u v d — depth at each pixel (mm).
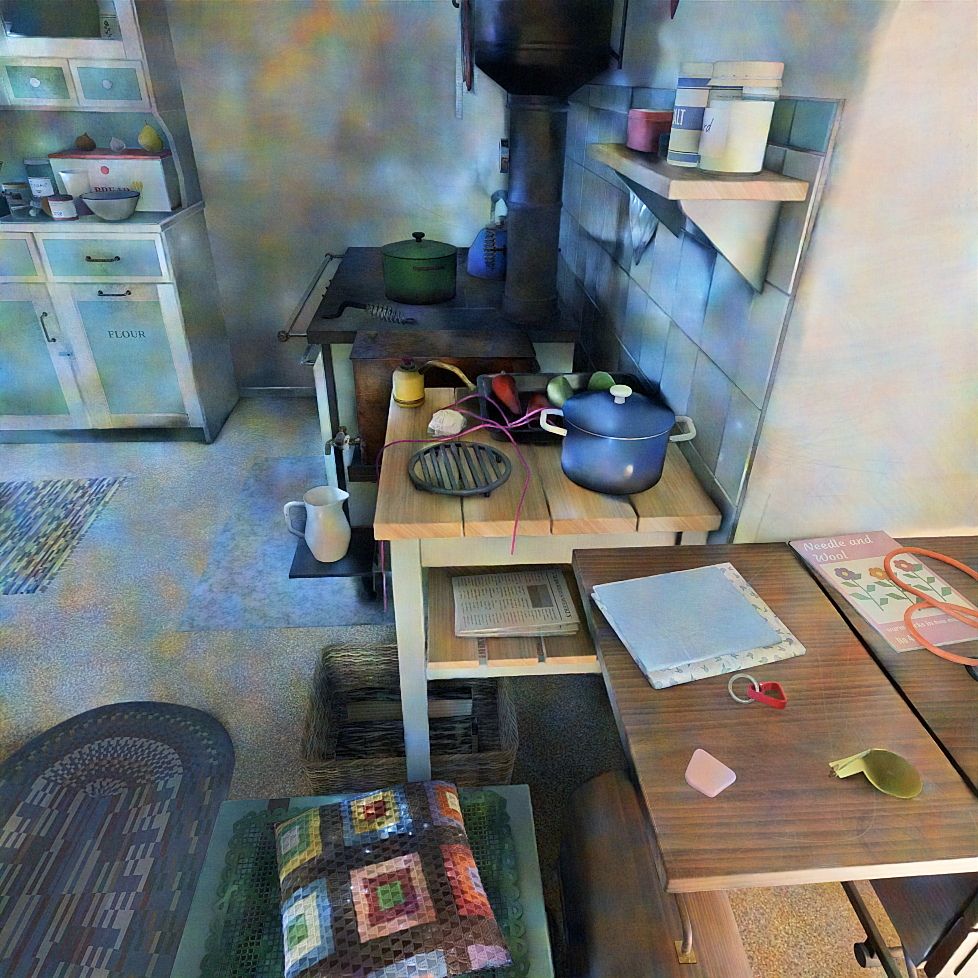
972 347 823
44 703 1617
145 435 2739
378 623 1872
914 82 666
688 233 1110
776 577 863
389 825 925
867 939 1074
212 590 1976
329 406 1594
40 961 1148
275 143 2624
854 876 556
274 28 2433
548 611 1183
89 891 1247
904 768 616
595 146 1066
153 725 1565
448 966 810
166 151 2502
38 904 1225
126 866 1286
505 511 962
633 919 962
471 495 996
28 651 1759
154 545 2160
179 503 2371
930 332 808
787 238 792
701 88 793
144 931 1191
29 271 2329
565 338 1544
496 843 988
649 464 985
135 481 2490
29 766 1466
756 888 1281
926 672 728
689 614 775
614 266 1576
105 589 1973
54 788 1423
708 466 1043
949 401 860
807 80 760
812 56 749
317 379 1591
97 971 1137
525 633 1148
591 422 970
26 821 1360
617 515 959
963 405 865
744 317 909
